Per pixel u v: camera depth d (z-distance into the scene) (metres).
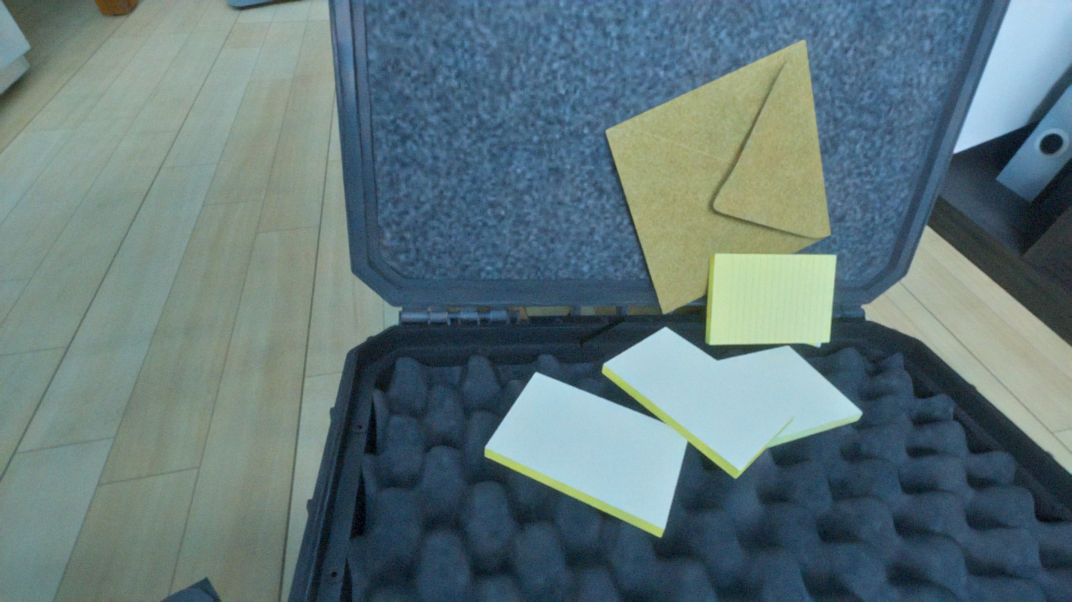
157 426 0.403
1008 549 0.293
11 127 0.703
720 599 0.274
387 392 0.355
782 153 0.379
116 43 0.913
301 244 0.558
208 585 0.237
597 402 0.333
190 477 0.375
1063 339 0.501
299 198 0.616
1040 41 0.546
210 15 1.026
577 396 0.336
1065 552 0.305
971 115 0.599
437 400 0.338
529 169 0.363
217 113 0.751
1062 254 0.514
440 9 0.315
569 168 0.368
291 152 0.686
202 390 0.427
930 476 0.338
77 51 0.883
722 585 0.283
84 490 0.366
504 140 0.353
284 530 0.352
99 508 0.358
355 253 0.364
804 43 0.356
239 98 0.786
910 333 0.501
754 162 0.369
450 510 0.301
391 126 0.338
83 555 0.337
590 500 0.279
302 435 0.402
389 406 0.347
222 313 0.486
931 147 0.410
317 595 0.241
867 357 0.445
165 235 0.560
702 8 0.338
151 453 0.387
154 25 0.978
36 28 0.946
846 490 0.336
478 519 0.280
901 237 0.437
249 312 0.488
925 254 0.587
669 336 0.385
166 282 0.511
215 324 0.476
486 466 0.326
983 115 0.603
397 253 0.373
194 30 0.968
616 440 0.309
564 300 0.405
